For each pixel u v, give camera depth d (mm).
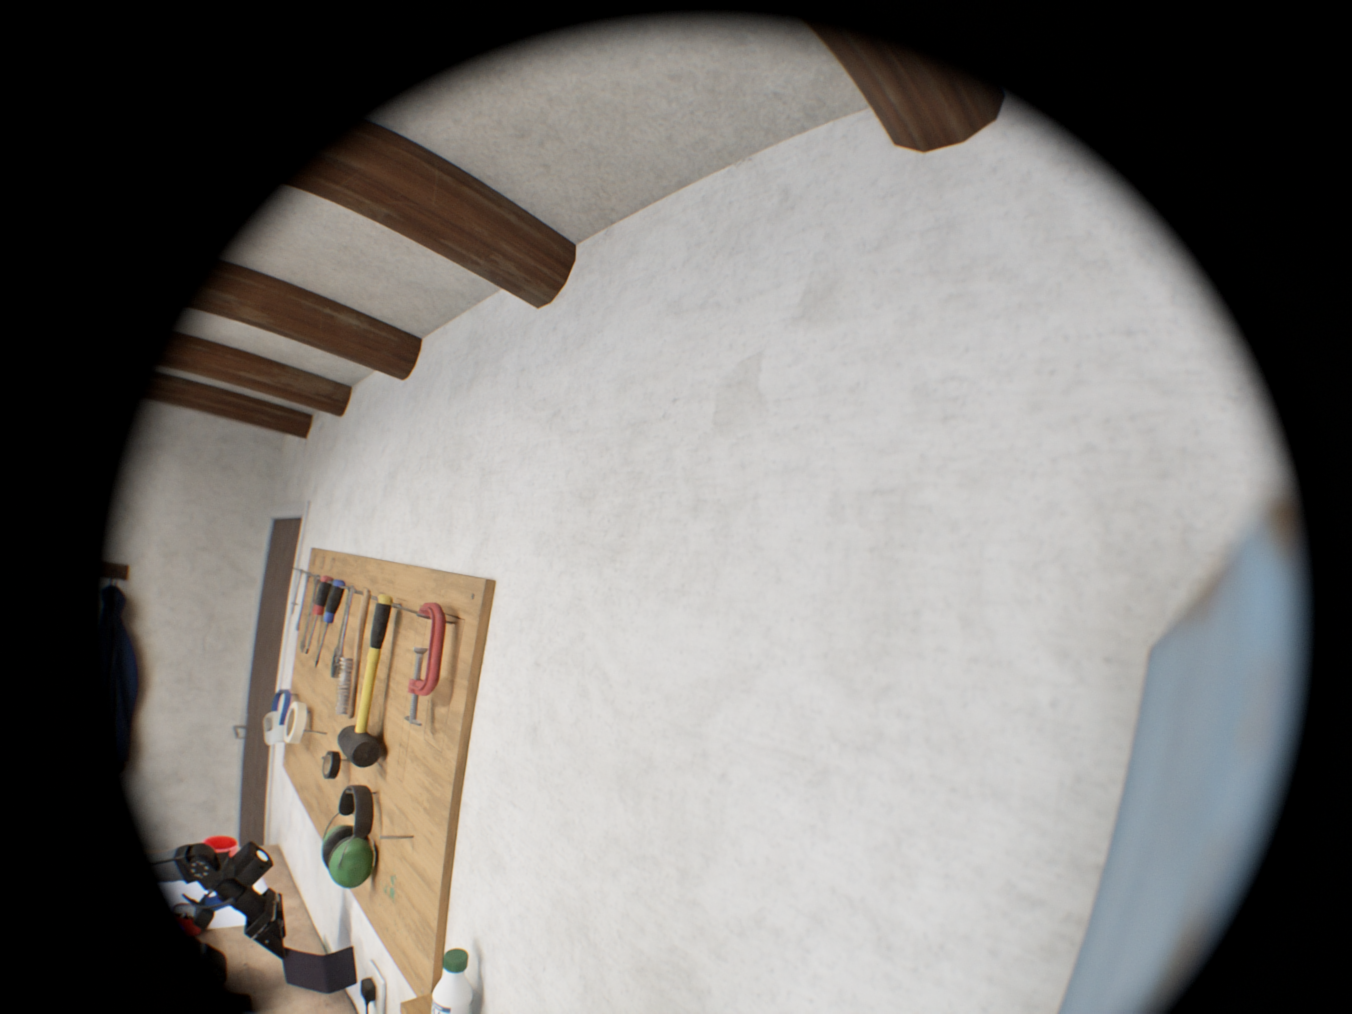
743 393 512
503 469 806
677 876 496
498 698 737
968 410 372
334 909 1164
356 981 1001
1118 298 309
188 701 2226
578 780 606
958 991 328
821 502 443
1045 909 304
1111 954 122
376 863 946
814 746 422
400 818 884
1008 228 360
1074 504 322
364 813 912
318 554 1481
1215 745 66
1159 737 144
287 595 1839
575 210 680
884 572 401
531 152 576
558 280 753
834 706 415
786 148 512
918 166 412
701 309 564
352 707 1017
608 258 696
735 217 548
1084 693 307
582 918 577
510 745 704
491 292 927
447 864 771
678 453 560
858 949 377
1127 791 234
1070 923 294
